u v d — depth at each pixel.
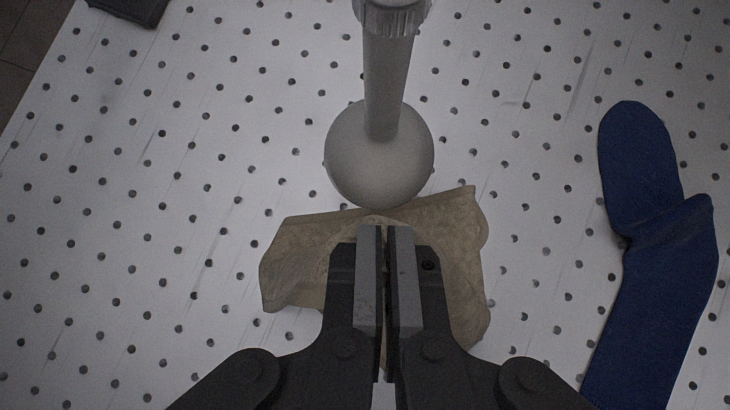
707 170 0.348
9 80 1.143
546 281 0.335
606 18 0.367
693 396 0.322
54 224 0.341
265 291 0.286
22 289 0.334
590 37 0.365
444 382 0.088
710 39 0.364
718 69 0.360
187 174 0.347
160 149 0.350
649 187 0.343
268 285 0.283
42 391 0.323
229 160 0.349
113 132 0.353
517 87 0.358
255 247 0.351
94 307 0.332
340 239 0.142
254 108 0.356
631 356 0.324
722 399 0.322
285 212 0.343
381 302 0.104
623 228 0.329
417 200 0.342
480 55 0.362
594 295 0.333
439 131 0.353
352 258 0.121
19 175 0.347
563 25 0.366
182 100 0.357
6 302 0.332
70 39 0.365
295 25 0.367
